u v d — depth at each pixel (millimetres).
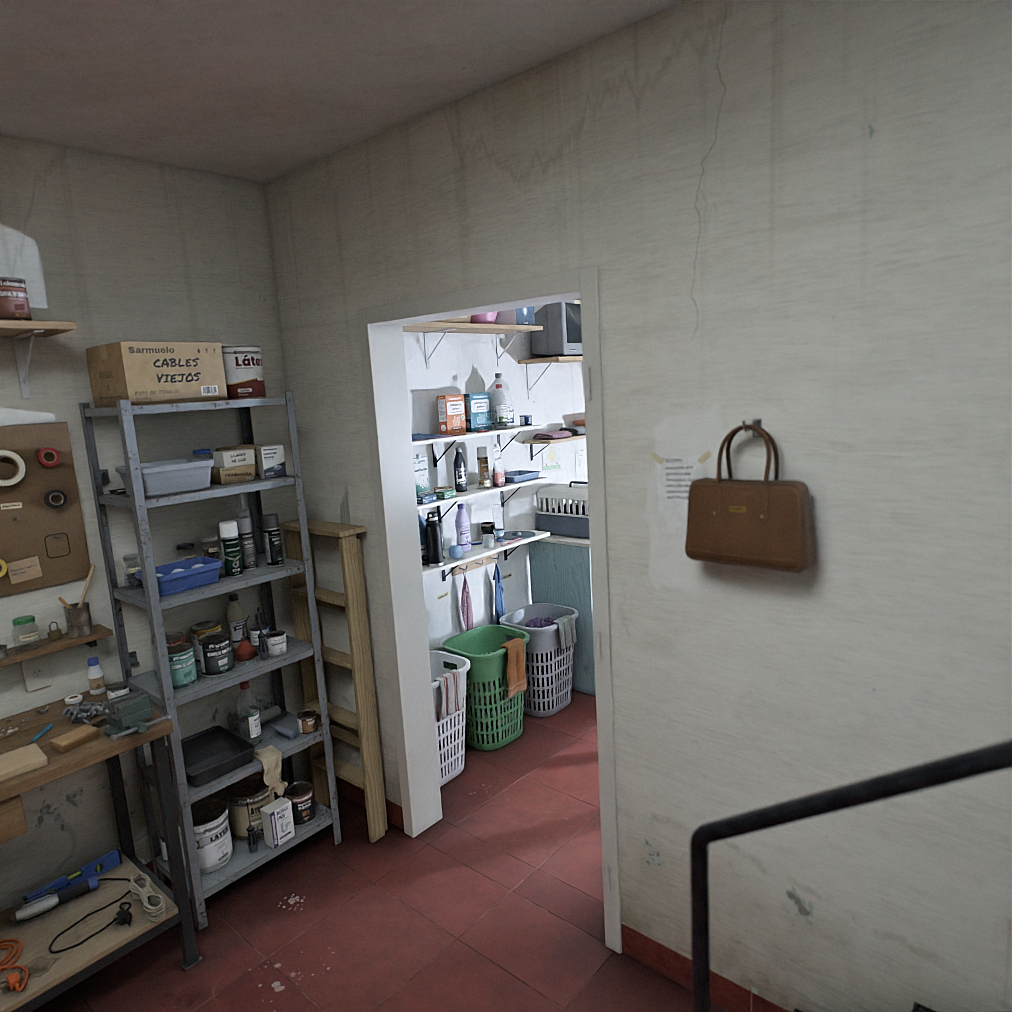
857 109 1463
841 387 1573
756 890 1927
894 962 1711
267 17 1622
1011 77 1295
